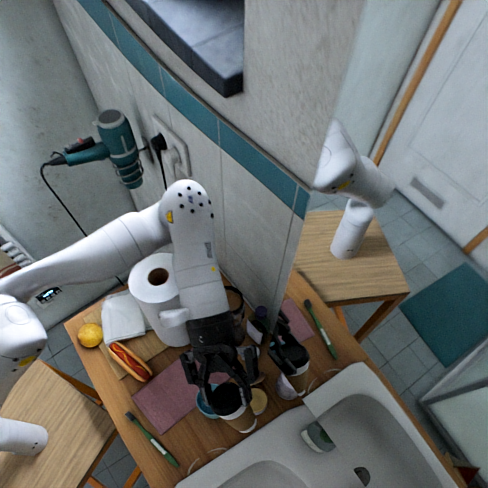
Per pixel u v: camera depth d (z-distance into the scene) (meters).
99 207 1.263
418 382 0.165
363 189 0.120
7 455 0.825
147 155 0.749
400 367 0.174
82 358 0.767
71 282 0.375
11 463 0.818
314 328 0.248
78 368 1.660
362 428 0.274
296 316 0.265
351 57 0.092
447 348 0.131
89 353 0.771
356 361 0.218
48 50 0.770
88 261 0.354
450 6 0.070
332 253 0.169
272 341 0.363
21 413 0.862
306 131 0.294
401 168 0.100
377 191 0.115
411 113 0.087
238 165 0.436
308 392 0.354
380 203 0.117
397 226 0.117
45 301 1.419
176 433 0.709
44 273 0.347
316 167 0.316
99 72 0.704
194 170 0.580
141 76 0.519
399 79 0.085
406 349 0.160
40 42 0.753
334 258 0.170
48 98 0.838
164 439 0.706
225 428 0.711
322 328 0.236
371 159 0.108
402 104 0.087
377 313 0.165
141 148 0.717
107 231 0.355
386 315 0.159
